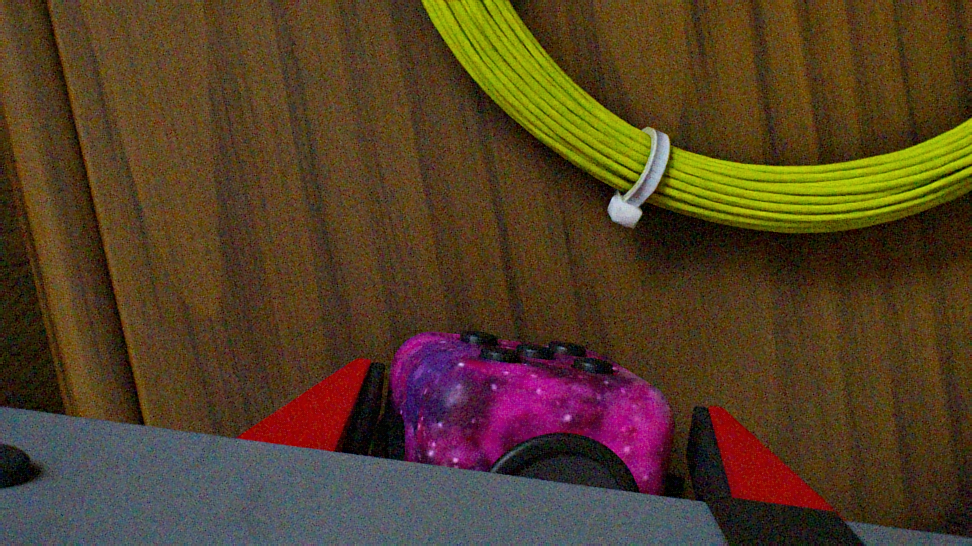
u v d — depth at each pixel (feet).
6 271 2.909
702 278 0.809
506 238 0.786
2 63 0.732
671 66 0.793
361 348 0.777
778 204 0.777
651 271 0.803
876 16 0.813
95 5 0.734
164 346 0.758
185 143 0.749
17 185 0.745
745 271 0.814
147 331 0.755
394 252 0.775
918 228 0.831
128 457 0.502
